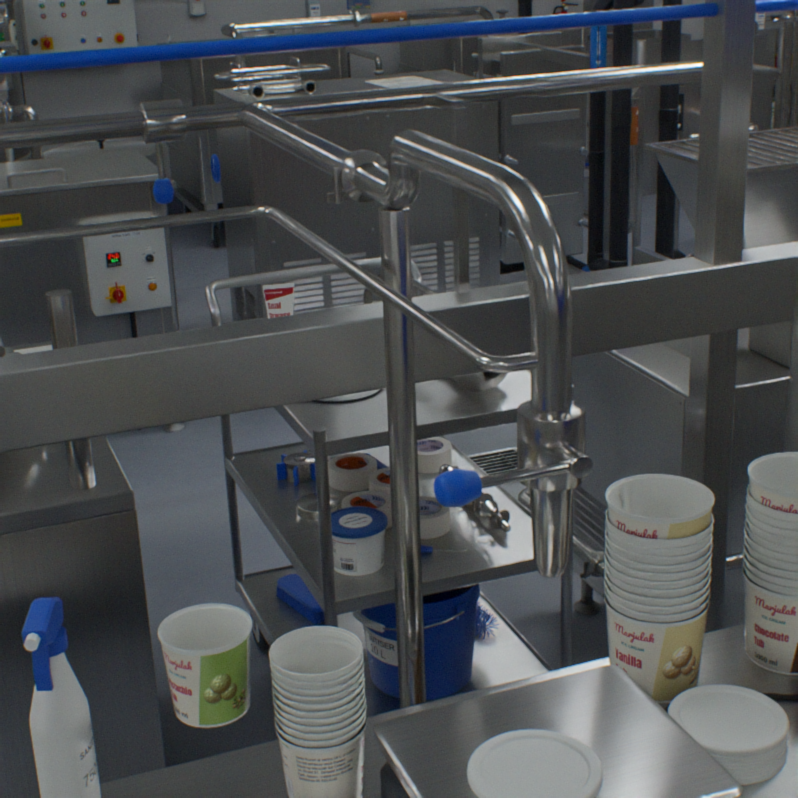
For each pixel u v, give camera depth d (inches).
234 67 280.58
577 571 138.88
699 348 95.16
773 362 120.11
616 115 195.89
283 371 82.69
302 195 194.65
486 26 81.58
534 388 49.32
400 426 65.31
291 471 127.28
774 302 94.28
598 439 129.82
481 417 105.07
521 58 223.32
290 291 118.16
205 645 59.82
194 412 81.47
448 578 108.72
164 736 124.94
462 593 121.35
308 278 199.00
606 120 208.36
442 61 302.43
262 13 320.36
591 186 206.50
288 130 74.81
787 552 65.34
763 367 119.01
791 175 115.54
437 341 85.82
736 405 115.42
